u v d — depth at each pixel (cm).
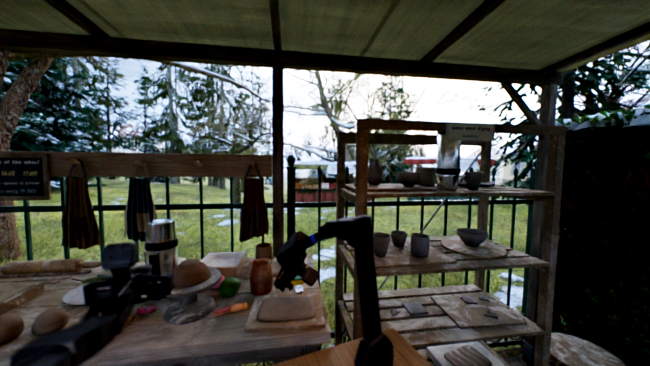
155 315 83.0
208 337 72.8
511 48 135.9
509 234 479.8
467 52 141.7
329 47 136.6
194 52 124.1
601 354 120.7
